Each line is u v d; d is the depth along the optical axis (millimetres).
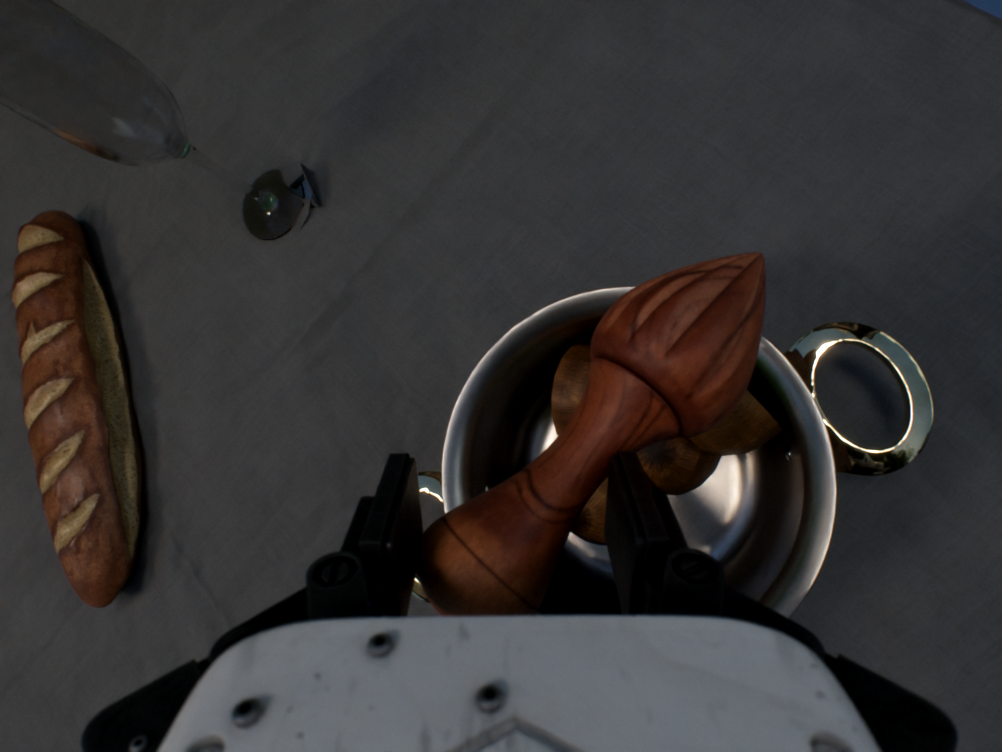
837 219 322
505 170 391
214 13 499
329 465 402
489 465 313
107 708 103
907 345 303
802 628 114
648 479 299
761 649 87
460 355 382
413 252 402
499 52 404
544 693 80
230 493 425
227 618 410
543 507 157
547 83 387
